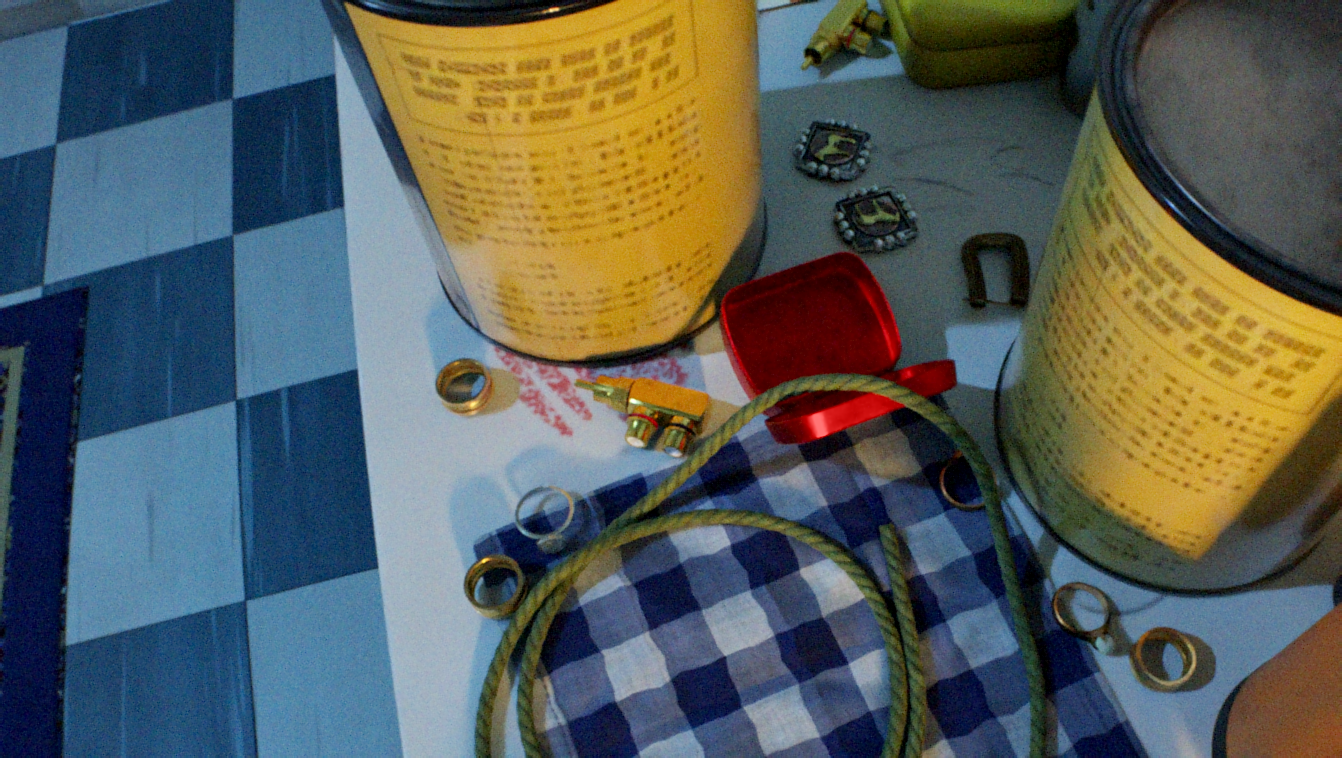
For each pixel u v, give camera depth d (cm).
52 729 118.8
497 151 28.8
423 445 37.3
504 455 37.1
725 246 36.6
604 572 35.3
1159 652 34.4
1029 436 34.1
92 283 146.5
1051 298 29.6
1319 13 26.0
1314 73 25.0
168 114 160.6
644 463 37.0
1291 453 26.4
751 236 38.4
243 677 122.4
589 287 34.5
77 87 163.5
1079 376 29.3
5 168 156.2
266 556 128.9
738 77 31.2
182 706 120.8
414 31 25.2
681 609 34.7
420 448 37.2
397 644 34.3
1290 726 27.2
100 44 167.8
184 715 120.4
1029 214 41.8
